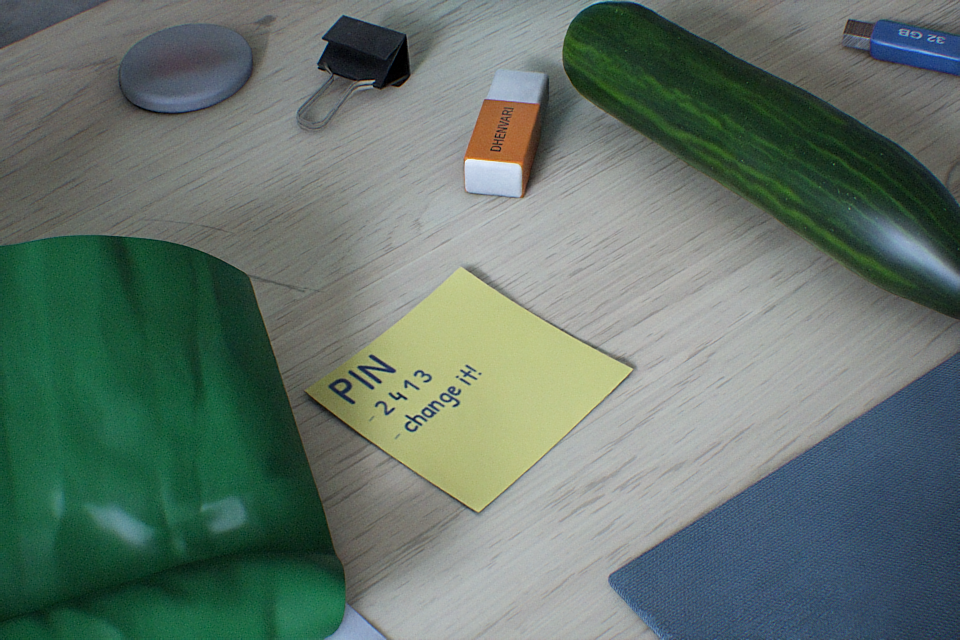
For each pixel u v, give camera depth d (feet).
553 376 1.824
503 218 2.049
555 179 2.108
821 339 1.859
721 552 1.609
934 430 1.725
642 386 1.811
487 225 2.039
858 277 1.941
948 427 1.727
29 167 2.174
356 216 2.062
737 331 1.874
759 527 1.632
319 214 2.068
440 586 1.605
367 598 1.596
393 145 2.178
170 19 2.456
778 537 1.621
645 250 1.992
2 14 2.485
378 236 2.030
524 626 1.564
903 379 1.804
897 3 2.429
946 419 1.737
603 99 2.130
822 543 1.612
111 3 2.503
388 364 1.847
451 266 1.981
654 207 2.057
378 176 2.126
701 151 2.020
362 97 2.269
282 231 2.044
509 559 1.628
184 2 2.493
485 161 2.067
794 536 1.621
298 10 2.458
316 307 1.931
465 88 2.277
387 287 1.955
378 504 1.690
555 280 1.954
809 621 1.539
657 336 1.873
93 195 2.119
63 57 2.387
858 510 1.643
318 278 1.972
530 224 2.038
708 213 2.044
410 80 2.297
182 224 2.063
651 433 1.755
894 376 1.808
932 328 1.867
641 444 1.743
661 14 2.415
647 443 1.744
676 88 2.049
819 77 2.275
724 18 2.402
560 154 2.150
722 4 2.433
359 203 2.083
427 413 1.787
